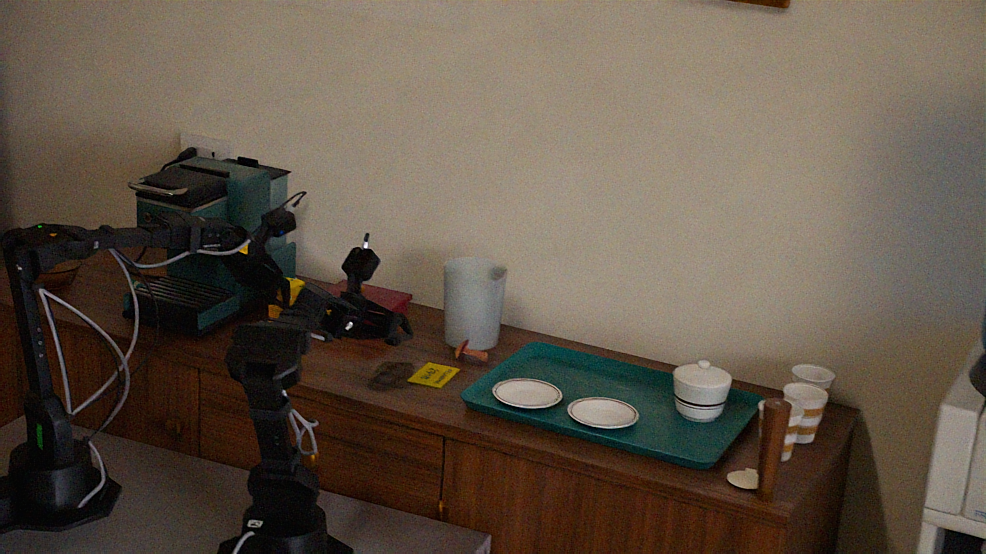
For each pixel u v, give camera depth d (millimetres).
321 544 2259
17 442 2627
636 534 2332
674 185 2643
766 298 2625
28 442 2434
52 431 2364
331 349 2681
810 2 2450
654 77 2603
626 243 2714
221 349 2651
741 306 2650
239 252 2534
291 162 2988
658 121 2623
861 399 2600
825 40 2456
